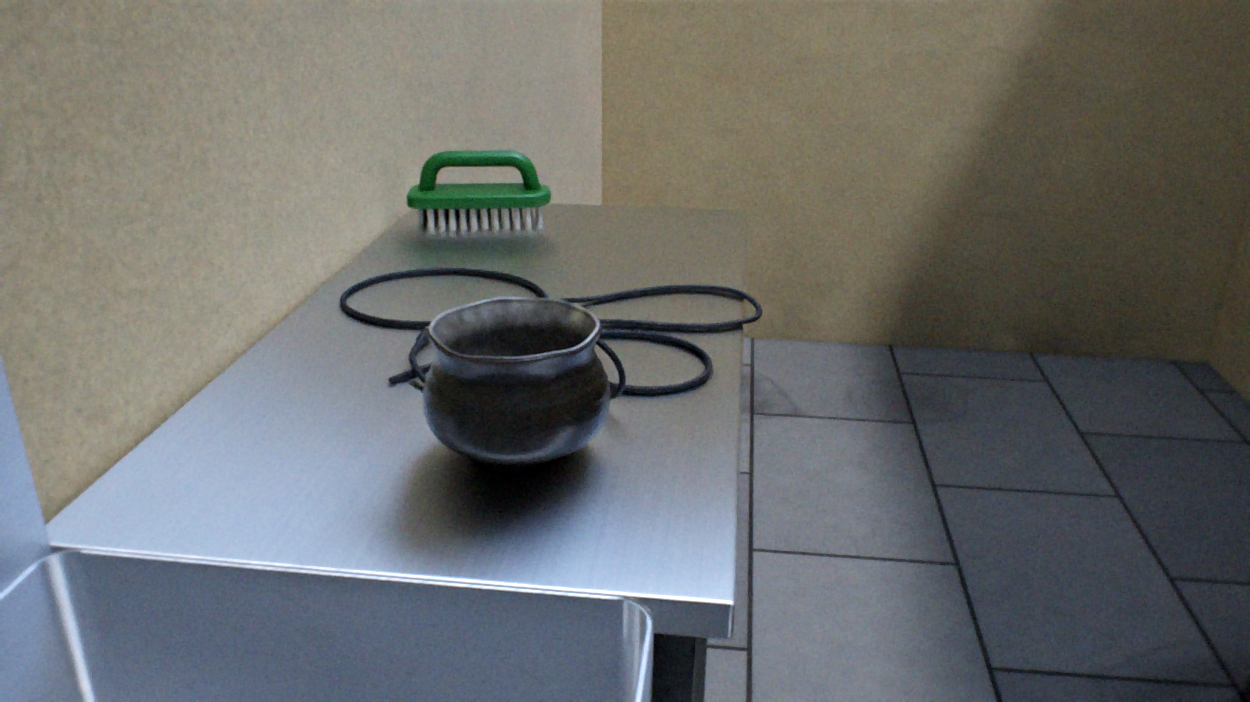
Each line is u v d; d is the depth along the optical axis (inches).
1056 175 105.90
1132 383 106.52
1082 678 64.68
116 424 25.32
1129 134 103.33
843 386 105.41
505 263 39.93
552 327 26.58
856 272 112.82
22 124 21.29
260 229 32.53
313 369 30.50
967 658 66.51
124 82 24.81
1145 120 102.58
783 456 91.62
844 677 64.83
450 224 44.15
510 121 66.71
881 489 86.39
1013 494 85.69
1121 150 104.06
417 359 31.24
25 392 21.89
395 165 44.99
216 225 29.73
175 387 27.99
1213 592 73.02
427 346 32.19
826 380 106.76
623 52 106.42
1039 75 102.17
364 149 41.16
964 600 72.24
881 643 67.91
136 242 25.75
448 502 23.63
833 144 107.54
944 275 111.71
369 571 21.13
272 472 24.83
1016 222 108.40
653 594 20.48
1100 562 76.54
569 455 25.75
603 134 110.16
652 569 21.26
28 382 21.97
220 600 21.66
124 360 25.52
